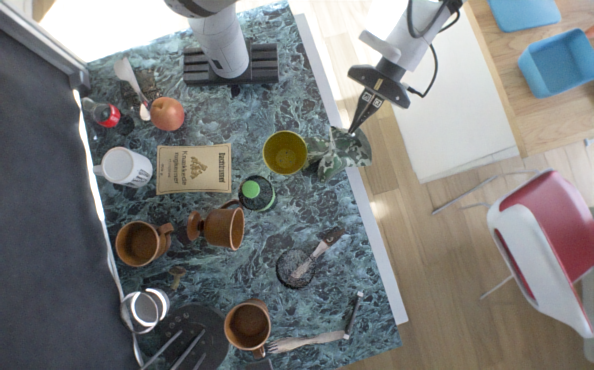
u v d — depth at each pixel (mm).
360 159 802
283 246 789
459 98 1060
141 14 1797
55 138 695
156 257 720
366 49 1773
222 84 828
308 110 828
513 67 819
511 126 824
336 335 765
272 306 773
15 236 509
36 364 468
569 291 885
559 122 803
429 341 1600
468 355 1591
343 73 1757
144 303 769
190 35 851
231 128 822
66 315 572
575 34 785
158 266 783
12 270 486
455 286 1631
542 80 750
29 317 484
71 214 686
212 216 720
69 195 698
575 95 812
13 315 454
